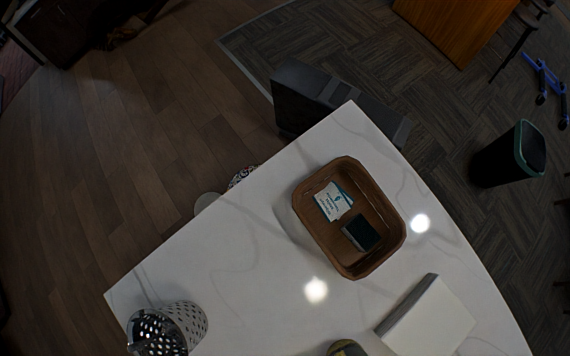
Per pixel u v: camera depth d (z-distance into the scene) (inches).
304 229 18.71
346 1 69.27
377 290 17.55
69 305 45.56
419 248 18.29
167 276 17.67
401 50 64.12
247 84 60.47
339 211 18.68
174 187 54.00
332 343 16.55
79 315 45.13
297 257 18.21
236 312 17.13
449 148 56.66
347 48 63.69
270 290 17.59
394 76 61.58
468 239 51.05
